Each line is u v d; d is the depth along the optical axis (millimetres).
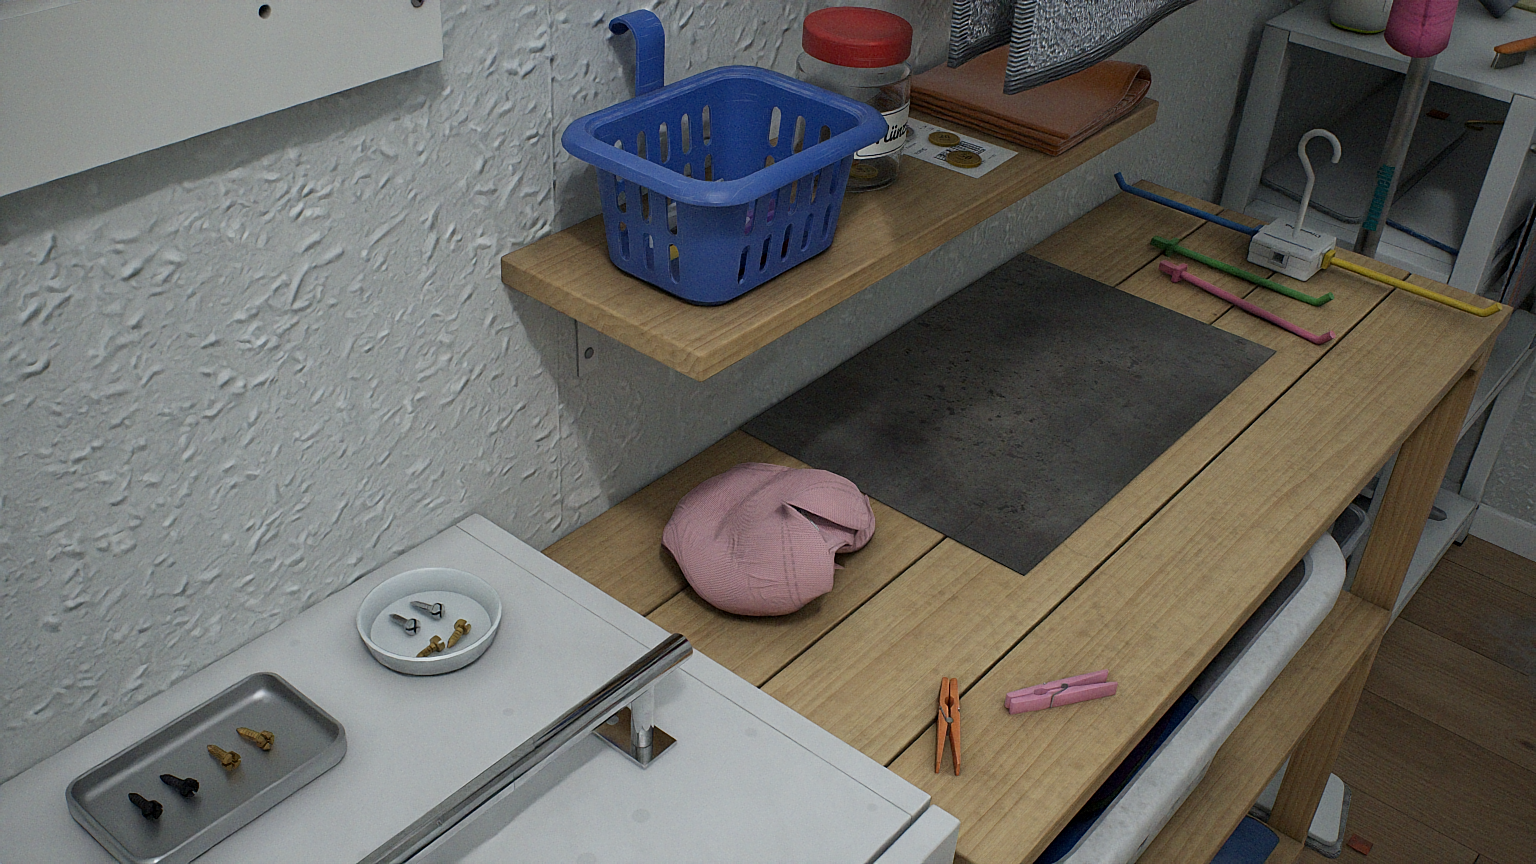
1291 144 1952
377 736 795
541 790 771
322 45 708
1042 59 705
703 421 1127
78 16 611
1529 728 2092
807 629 974
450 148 821
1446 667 2187
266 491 817
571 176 906
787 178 806
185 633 812
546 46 847
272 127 727
